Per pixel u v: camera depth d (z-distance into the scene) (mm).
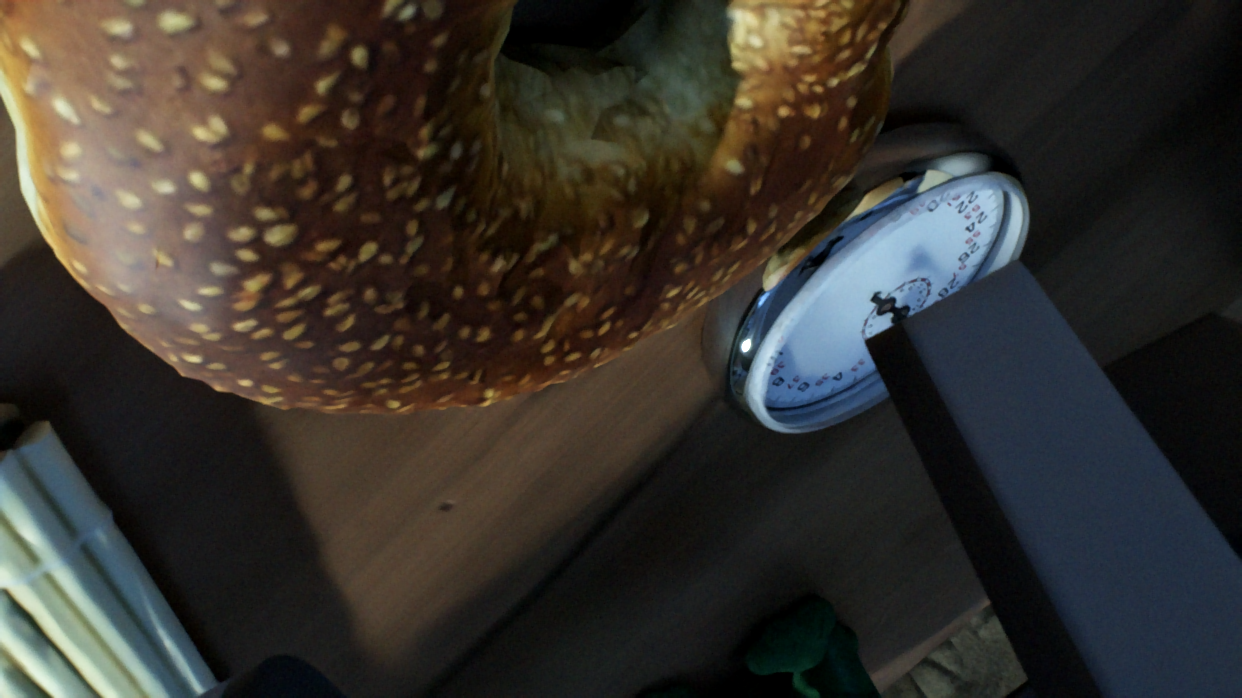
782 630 317
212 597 203
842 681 326
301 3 101
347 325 129
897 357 54
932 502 321
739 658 330
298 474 193
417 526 218
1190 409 50
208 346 128
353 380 139
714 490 261
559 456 224
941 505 325
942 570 359
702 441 245
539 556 245
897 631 376
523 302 145
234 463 184
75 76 104
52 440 151
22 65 105
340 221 118
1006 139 224
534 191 140
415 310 134
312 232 118
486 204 133
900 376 53
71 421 164
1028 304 52
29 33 102
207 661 215
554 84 145
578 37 161
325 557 211
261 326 124
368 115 111
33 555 160
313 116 108
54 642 175
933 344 53
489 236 135
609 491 241
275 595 211
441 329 140
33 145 111
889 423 279
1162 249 285
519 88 141
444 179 123
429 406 156
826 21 144
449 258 132
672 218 154
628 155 146
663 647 302
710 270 164
